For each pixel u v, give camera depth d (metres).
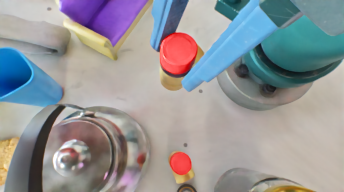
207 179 0.299
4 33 0.327
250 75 0.294
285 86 0.253
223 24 0.380
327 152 0.312
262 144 0.314
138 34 0.373
